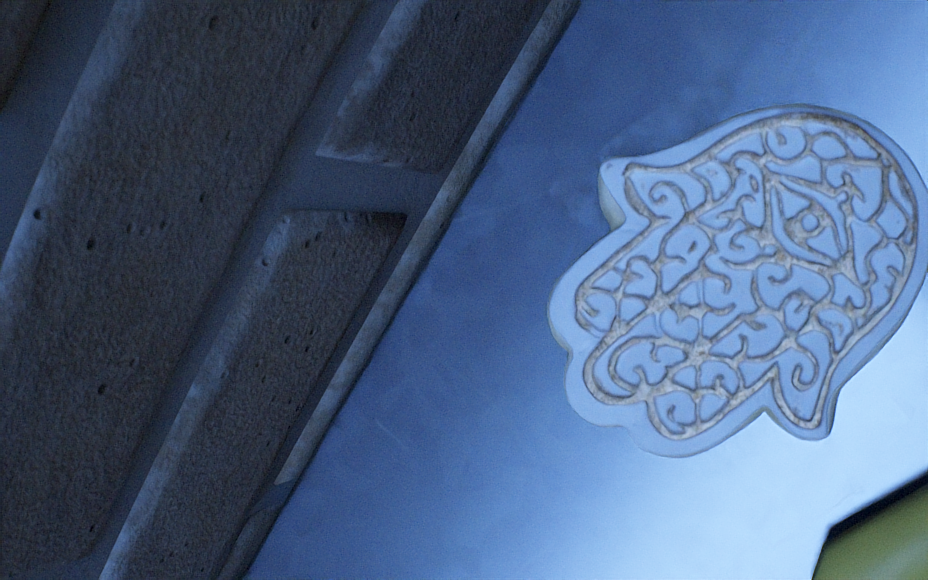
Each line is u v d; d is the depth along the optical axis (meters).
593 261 0.230
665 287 0.224
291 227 0.200
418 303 0.260
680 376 0.223
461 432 0.256
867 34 0.211
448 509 0.259
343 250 0.224
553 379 0.246
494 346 0.252
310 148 0.193
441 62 0.210
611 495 0.241
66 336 0.158
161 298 0.176
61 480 0.182
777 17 0.219
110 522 0.214
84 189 0.142
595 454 0.242
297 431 0.275
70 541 0.198
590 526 0.243
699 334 0.220
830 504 0.219
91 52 0.129
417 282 0.260
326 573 0.275
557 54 0.242
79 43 0.126
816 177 0.209
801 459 0.221
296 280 0.214
